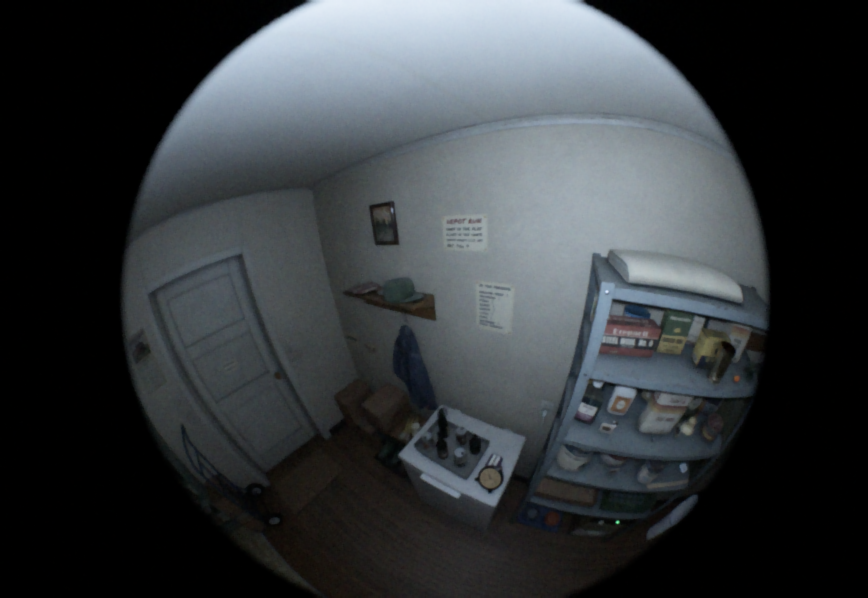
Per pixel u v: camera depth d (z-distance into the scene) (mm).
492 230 934
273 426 1593
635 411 655
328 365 1968
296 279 1605
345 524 1147
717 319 480
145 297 522
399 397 1735
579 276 802
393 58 303
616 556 500
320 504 1280
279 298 1499
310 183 1440
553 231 798
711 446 299
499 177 828
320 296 1820
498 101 546
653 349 493
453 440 1179
